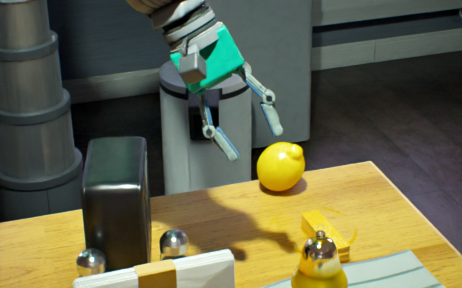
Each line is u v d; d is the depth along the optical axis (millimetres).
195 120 2507
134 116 3345
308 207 1303
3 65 1540
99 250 1064
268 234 1242
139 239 1082
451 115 3299
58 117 1598
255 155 3054
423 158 3011
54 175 1628
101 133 3225
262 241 1227
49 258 1201
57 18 3311
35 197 1623
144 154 1137
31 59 1535
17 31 1521
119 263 1094
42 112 1575
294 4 2886
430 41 3799
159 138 3182
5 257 1205
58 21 3317
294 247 1212
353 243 1218
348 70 3693
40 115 1570
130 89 3497
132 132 3228
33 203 1628
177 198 1333
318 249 1096
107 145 1148
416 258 1182
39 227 1270
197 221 1275
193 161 2586
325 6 3494
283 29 2912
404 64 3738
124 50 3437
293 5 2886
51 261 1195
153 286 944
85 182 1071
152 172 2963
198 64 982
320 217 1231
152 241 1232
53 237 1246
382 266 1168
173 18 1031
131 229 1075
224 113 2527
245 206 1309
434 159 3004
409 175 2911
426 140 3127
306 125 3085
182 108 2525
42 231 1260
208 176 2602
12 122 1570
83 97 3454
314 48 3659
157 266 946
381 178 1373
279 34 2915
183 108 2523
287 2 2877
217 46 1044
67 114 1623
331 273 1104
